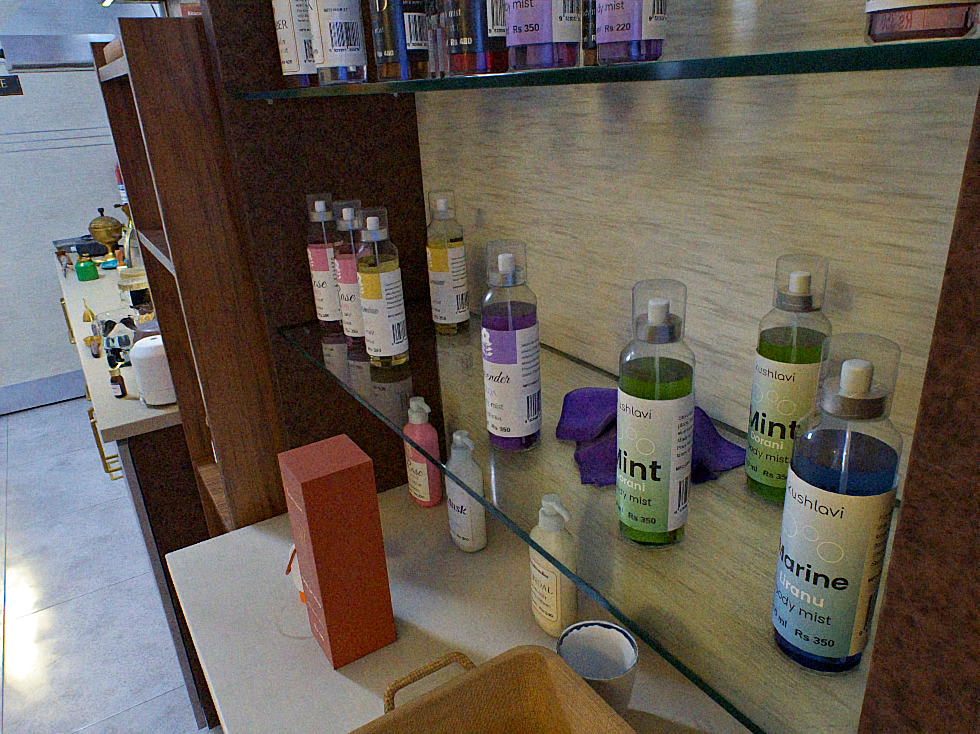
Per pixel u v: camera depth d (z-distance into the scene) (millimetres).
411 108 990
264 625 877
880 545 338
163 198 915
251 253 941
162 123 889
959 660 235
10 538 2626
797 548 352
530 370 585
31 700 1901
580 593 902
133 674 1969
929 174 447
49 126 3426
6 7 3213
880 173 473
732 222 584
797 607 361
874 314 500
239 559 1005
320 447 779
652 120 631
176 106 892
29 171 3435
